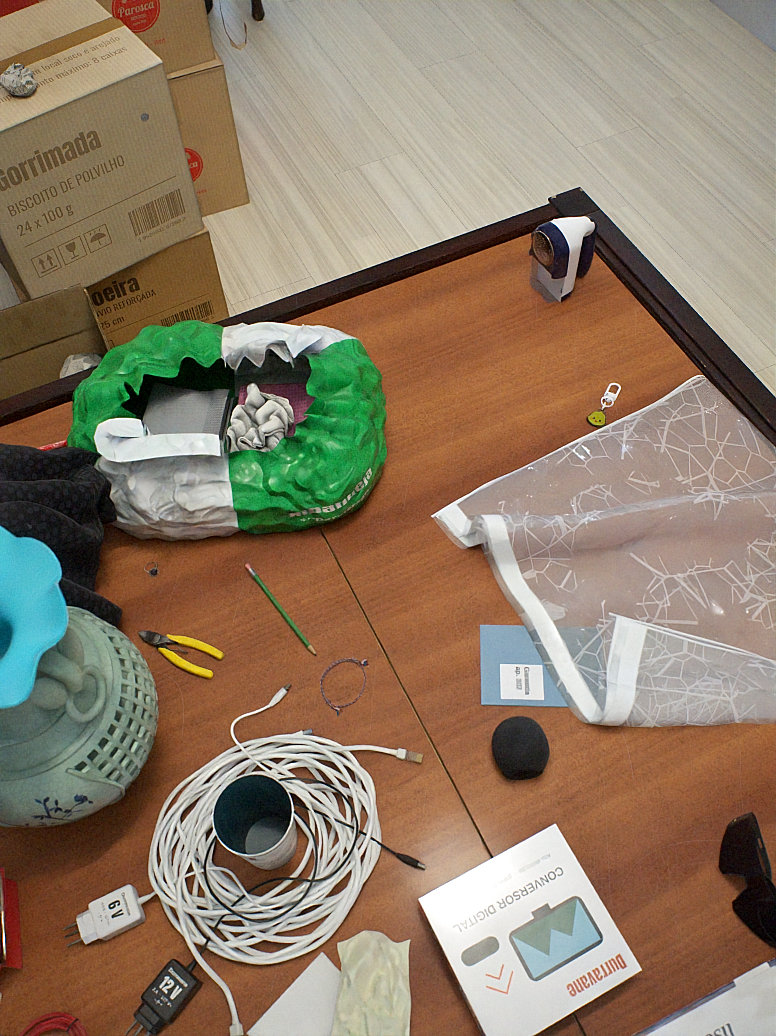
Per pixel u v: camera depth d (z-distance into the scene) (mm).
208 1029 975
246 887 1052
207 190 2094
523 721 1098
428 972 999
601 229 1599
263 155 2265
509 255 1597
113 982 1002
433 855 1065
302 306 1521
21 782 905
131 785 1119
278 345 1272
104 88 1431
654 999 978
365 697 1171
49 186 1490
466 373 1456
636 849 1061
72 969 1010
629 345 1477
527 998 935
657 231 2077
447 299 1544
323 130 2312
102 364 1342
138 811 1102
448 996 986
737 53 2446
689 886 1038
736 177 2171
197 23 1801
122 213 1613
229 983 998
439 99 2368
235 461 1224
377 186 2188
